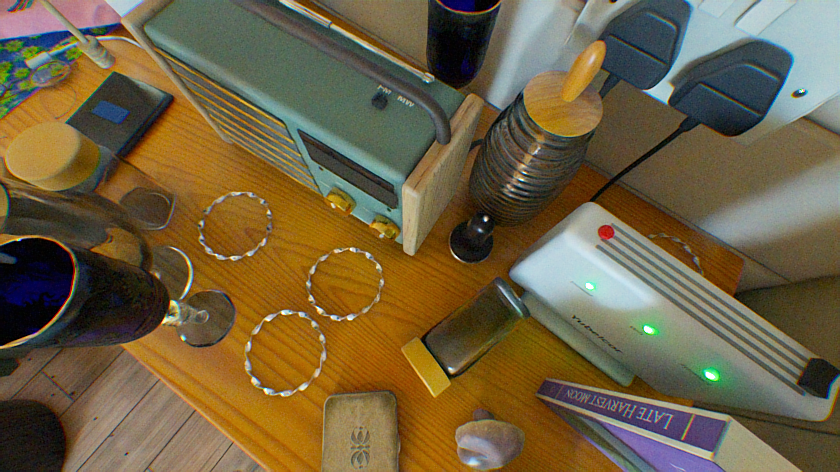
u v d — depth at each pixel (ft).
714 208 1.064
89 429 3.106
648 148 1.032
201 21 0.742
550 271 0.802
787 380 0.586
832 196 0.837
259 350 0.965
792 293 1.073
